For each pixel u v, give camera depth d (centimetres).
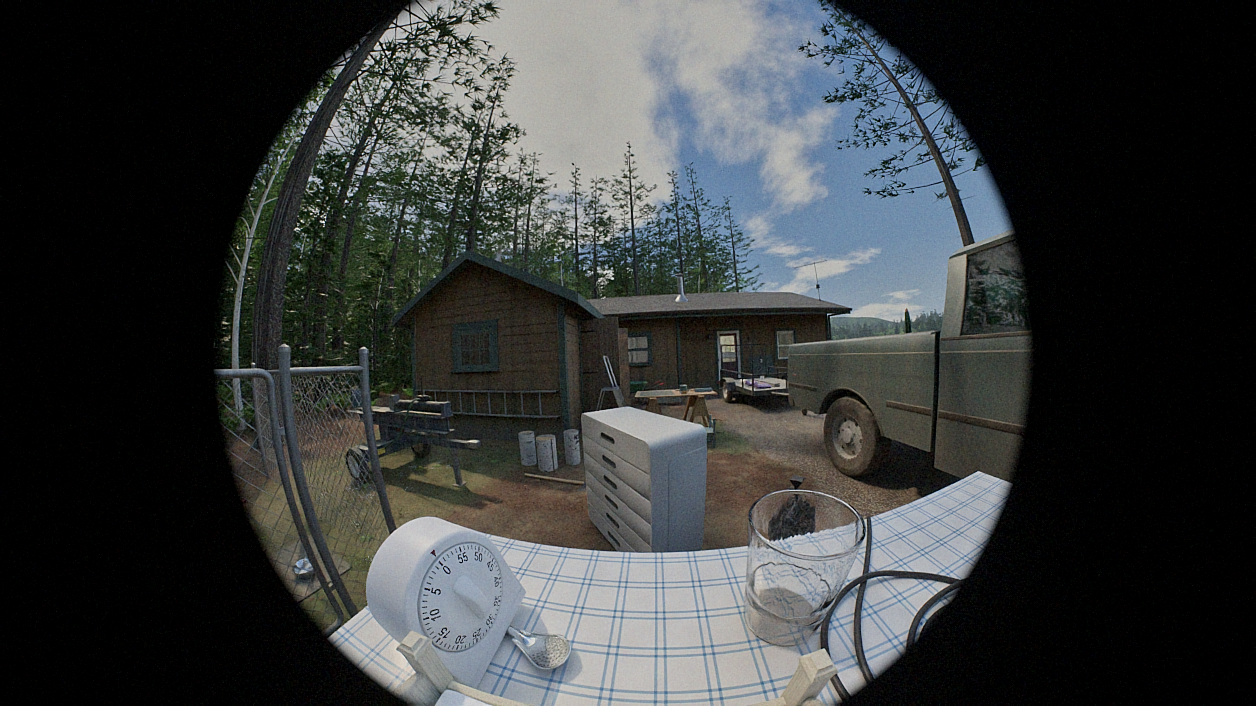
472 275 379.6
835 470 195.6
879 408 146.5
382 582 7.8
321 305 438.2
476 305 377.8
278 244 198.2
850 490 156.7
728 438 341.5
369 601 7.2
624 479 124.8
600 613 15.2
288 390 53.4
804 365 261.6
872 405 154.1
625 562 21.5
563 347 358.7
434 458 274.9
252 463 129.8
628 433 120.9
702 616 14.1
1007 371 49.2
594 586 18.3
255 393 122.6
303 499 50.9
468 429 377.0
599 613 15.2
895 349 131.9
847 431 185.7
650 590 17.6
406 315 383.1
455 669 7.2
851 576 13.6
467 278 380.3
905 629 6.6
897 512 18.7
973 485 15.5
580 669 10.1
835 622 10.1
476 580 11.7
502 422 370.0
